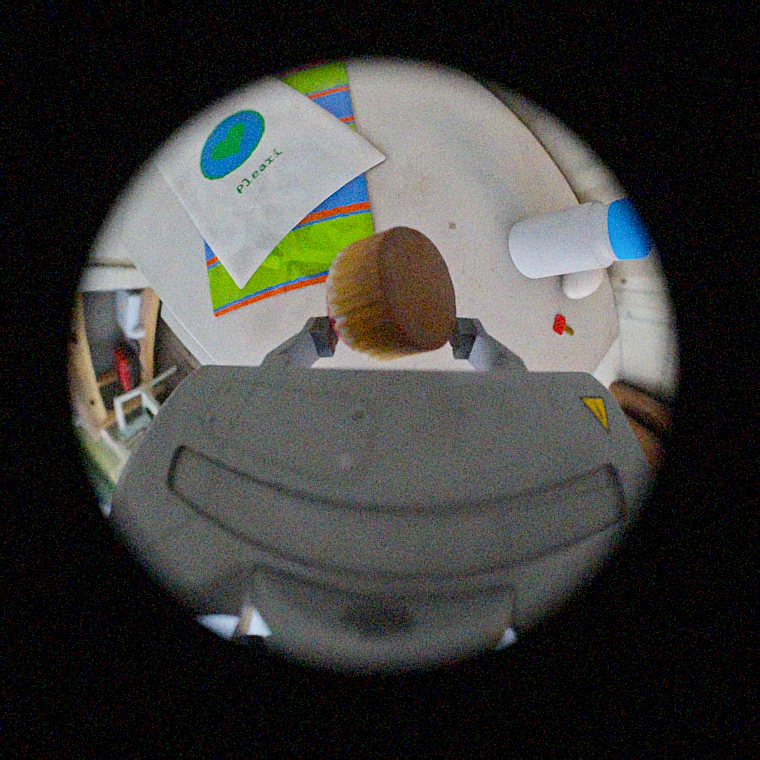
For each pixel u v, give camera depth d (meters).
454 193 0.110
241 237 0.123
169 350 1.064
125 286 0.178
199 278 0.137
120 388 0.812
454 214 0.119
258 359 0.172
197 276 0.136
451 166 0.099
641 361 0.146
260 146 0.085
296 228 0.125
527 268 0.119
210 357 0.185
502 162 0.089
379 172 0.106
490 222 0.118
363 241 0.064
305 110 0.071
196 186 0.092
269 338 0.163
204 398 0.050
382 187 0.112
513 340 0.158
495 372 0.051
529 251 0.103
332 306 0.070
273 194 0.109
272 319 0.157
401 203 0.118
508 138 0.075
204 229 0.113
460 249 0.131
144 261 0.118
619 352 0.200
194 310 0.150
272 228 0.122
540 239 0.087
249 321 0.157
